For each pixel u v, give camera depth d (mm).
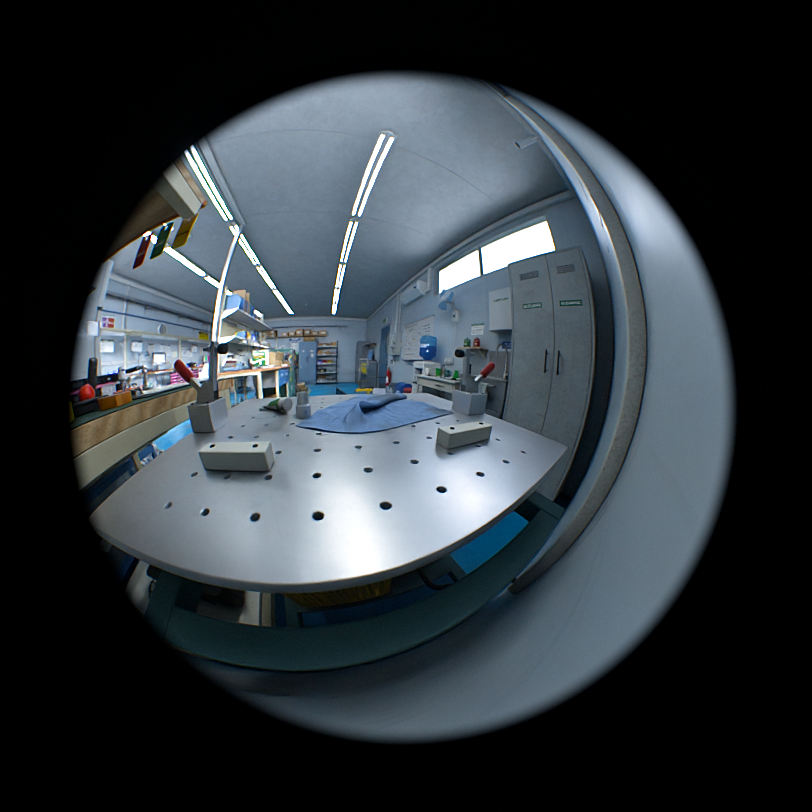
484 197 758
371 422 283
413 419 313
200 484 69
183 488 53
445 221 1323
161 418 87
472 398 358
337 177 567
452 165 441
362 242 1882
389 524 95
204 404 143
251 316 1555
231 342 1461
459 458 185
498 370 1651
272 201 586
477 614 269
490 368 395
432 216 1260
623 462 84
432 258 2341
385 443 215
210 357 148
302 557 58
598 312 573
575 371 638
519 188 463
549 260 573
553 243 667
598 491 110
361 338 7293
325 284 3361
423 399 512
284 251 1650
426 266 2646
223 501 69
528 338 916
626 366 87
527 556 126
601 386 675
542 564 154
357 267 2724
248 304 1421
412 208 1142
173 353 1434
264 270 1945
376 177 632
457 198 876
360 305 5307
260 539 58
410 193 890
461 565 571
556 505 200
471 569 538
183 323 1551
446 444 206
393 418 312
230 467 102
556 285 607
